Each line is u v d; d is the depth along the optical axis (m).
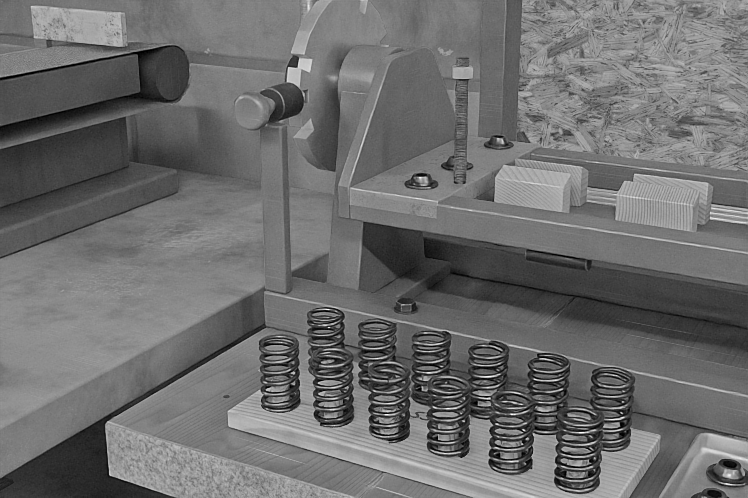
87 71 1.103
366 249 0.877
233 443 0.691
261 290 1.036
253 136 1.397
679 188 0.771
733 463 0.646
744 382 0.703
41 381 0.844
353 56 0.863
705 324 0.870
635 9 1.093
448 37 1.225
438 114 0.915
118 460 0.721
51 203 1.189
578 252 0.729
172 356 0.934
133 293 1.019
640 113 1.120
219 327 0.987
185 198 1.314
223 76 1.394
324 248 1.139
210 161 1.443
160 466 0.703
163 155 1.481
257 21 1.345
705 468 0.655
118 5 1.445
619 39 1.109
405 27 1.247
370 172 0.830
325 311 0.757
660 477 0.651
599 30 1.117
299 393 0.711
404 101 0.859
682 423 0.715
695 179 0.849
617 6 1.101
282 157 0.815
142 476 0.714
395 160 0.862
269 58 1.352
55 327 0.943
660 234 0.706
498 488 0.619
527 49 1.160
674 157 1.116
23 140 1.053
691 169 0.858
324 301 0.836
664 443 0.690
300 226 1.210
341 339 0.746
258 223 1.221
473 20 1.204
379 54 0.855
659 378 0.712
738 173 0.847
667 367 0.724
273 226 0.836
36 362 0.876
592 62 1.130
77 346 0.906
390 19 1.254
